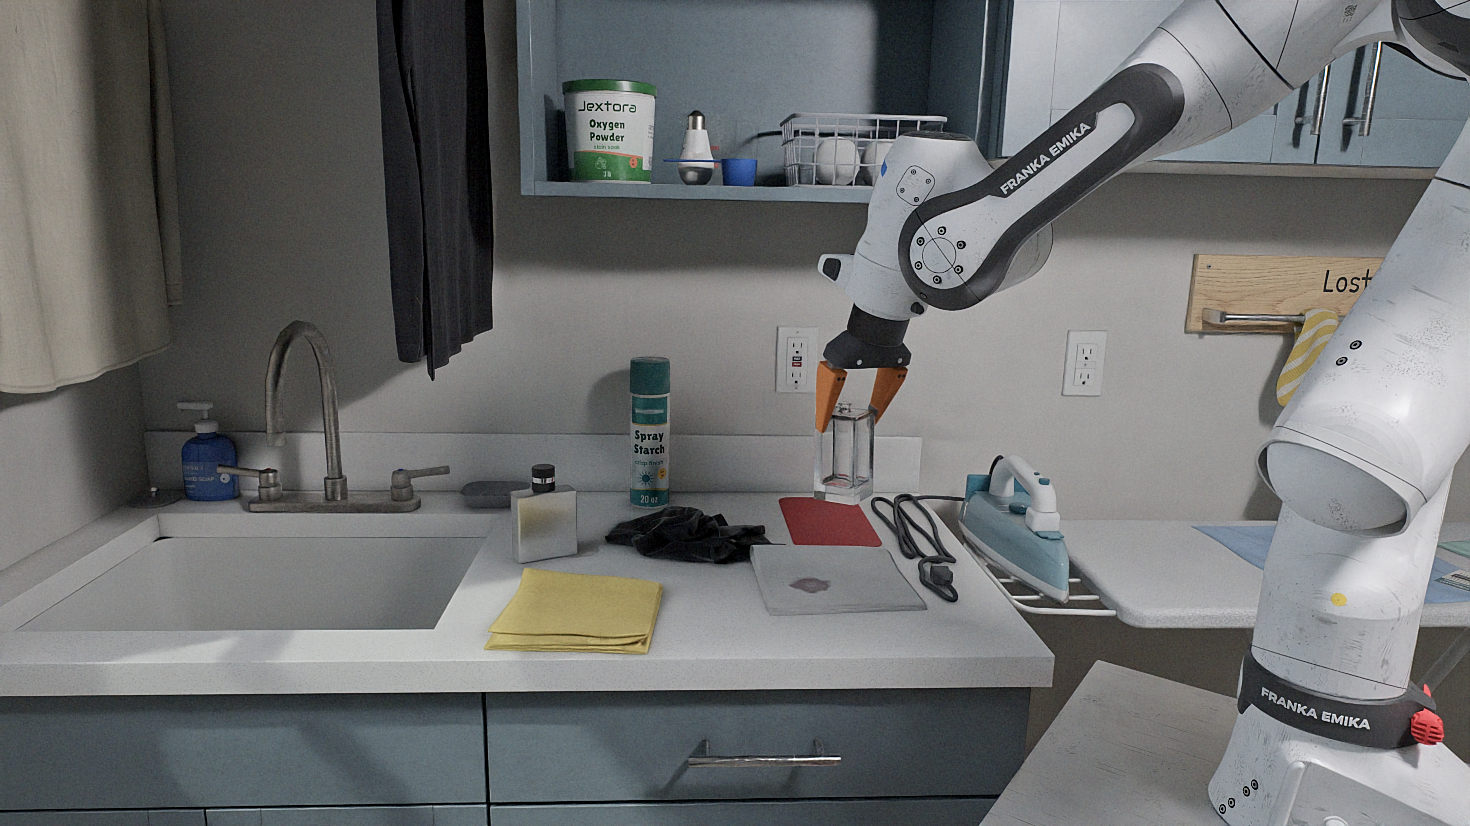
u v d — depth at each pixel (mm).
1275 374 1638
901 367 1031
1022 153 758
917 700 1067
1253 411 1650
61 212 1164
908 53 1467
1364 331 676
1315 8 669
